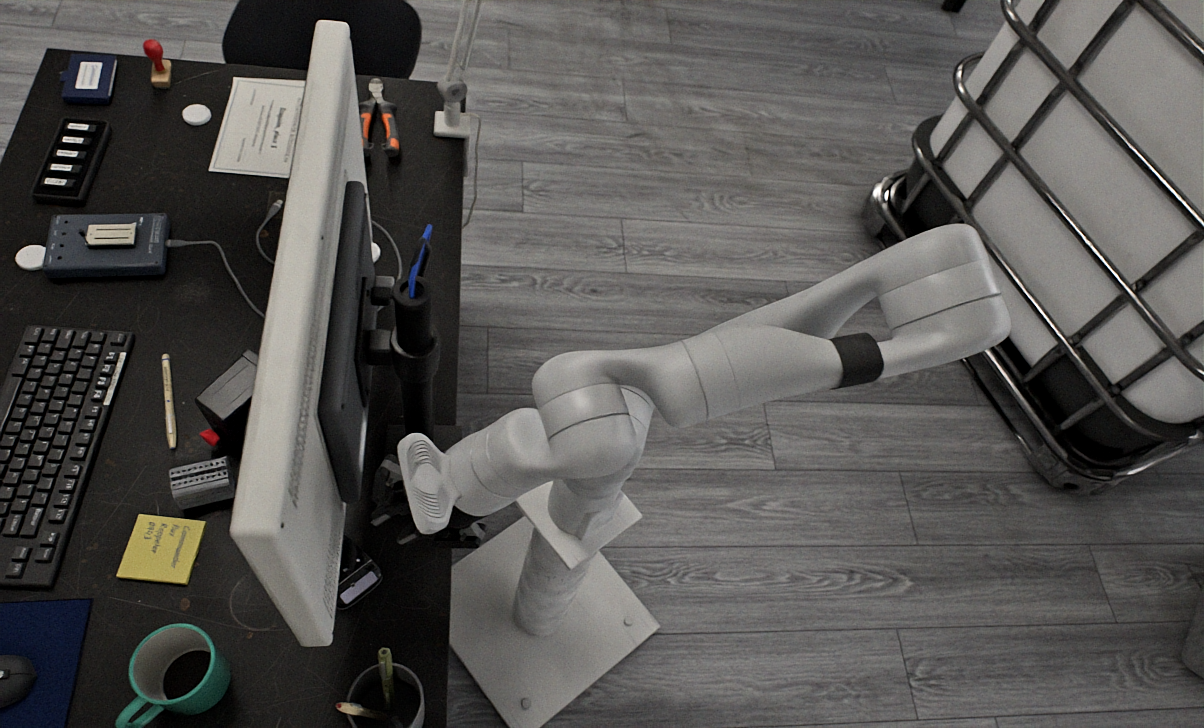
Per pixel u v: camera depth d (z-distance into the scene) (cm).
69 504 99.3
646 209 239.5
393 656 97.8
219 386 102.2
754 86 274.7
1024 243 201.6
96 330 111.6
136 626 95.0
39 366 107.2
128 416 107.5
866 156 265.9
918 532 200.4
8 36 234.5
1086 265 188.0
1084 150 181.0
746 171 253.9
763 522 195.3
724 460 202.1
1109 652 192.4
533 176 239.1
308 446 68.8
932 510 204.1
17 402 104.1
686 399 66.2
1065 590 198.7
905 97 284.3
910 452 211.7
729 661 177.6
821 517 198.4
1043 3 178.0
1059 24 178.4
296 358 64.7
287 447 61.0
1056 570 201.1
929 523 202.1
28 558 95.6
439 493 74.7
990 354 216.6
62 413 105.0
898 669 182.5
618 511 125.5
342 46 83.0
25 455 101.2
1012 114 195.0
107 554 98.5
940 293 66.9
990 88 196.2
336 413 72.1
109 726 89.6
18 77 227.6
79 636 93.3
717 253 235.3
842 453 208.3
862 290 72.8
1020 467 214.6
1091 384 191.0
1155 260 173.2
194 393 110.5
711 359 66.4
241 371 103.5
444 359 119.1
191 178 128.2
